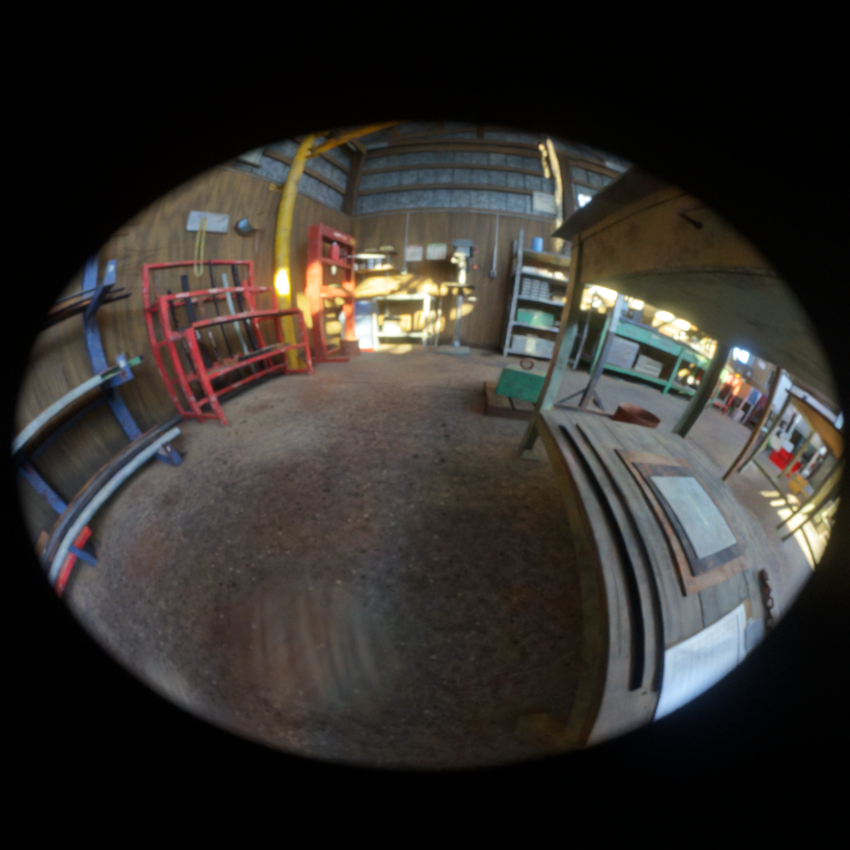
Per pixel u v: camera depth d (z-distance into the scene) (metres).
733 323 0.122
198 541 0.394
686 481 0.361
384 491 0.629
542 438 0.609
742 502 0.476
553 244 1.479
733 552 0.161
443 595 0.376
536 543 0.486
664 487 0.349
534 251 1.395
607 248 0.193
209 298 0.775
